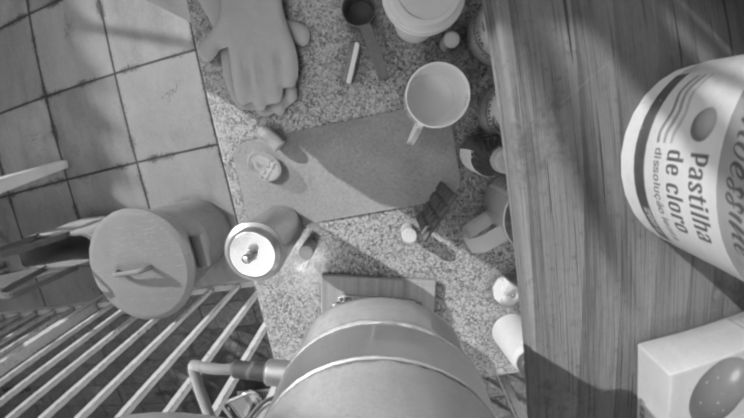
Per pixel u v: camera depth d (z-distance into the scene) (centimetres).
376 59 52.7
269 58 55.0
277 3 53.4
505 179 52.8
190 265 116.7
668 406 17.6
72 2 144.6
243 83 56.0
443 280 62.3
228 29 54.5
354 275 63.0
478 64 55.0
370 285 62.4
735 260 12.2
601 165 18.6
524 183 19.1
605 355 20.7
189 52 145.6
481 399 10.9
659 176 15.4
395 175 59.1
